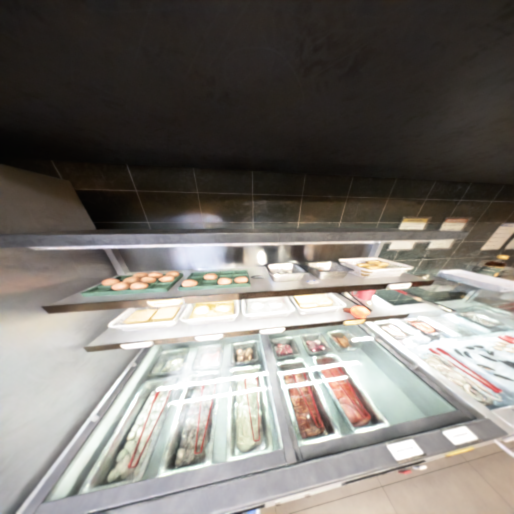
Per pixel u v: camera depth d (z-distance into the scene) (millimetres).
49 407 428
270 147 486
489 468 784
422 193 887
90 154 537
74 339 503
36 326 413
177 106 316
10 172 383
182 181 685
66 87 272
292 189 771
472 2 167
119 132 406
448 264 1240
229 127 385
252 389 700
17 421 368
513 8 171
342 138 434
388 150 506
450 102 304
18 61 228
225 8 171
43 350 424
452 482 742
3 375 351
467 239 1128
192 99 298
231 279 581
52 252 459
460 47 209
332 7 170
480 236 1132
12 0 165
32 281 411
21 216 398
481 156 550
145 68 238
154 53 217
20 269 390
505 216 1069
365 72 244
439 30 191
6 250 368
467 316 1147
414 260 1159
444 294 1452
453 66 234
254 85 267
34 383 402
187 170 667
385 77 252
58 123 370
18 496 362
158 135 420
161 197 705
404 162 605
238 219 808
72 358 493
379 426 536
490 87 271
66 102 305
